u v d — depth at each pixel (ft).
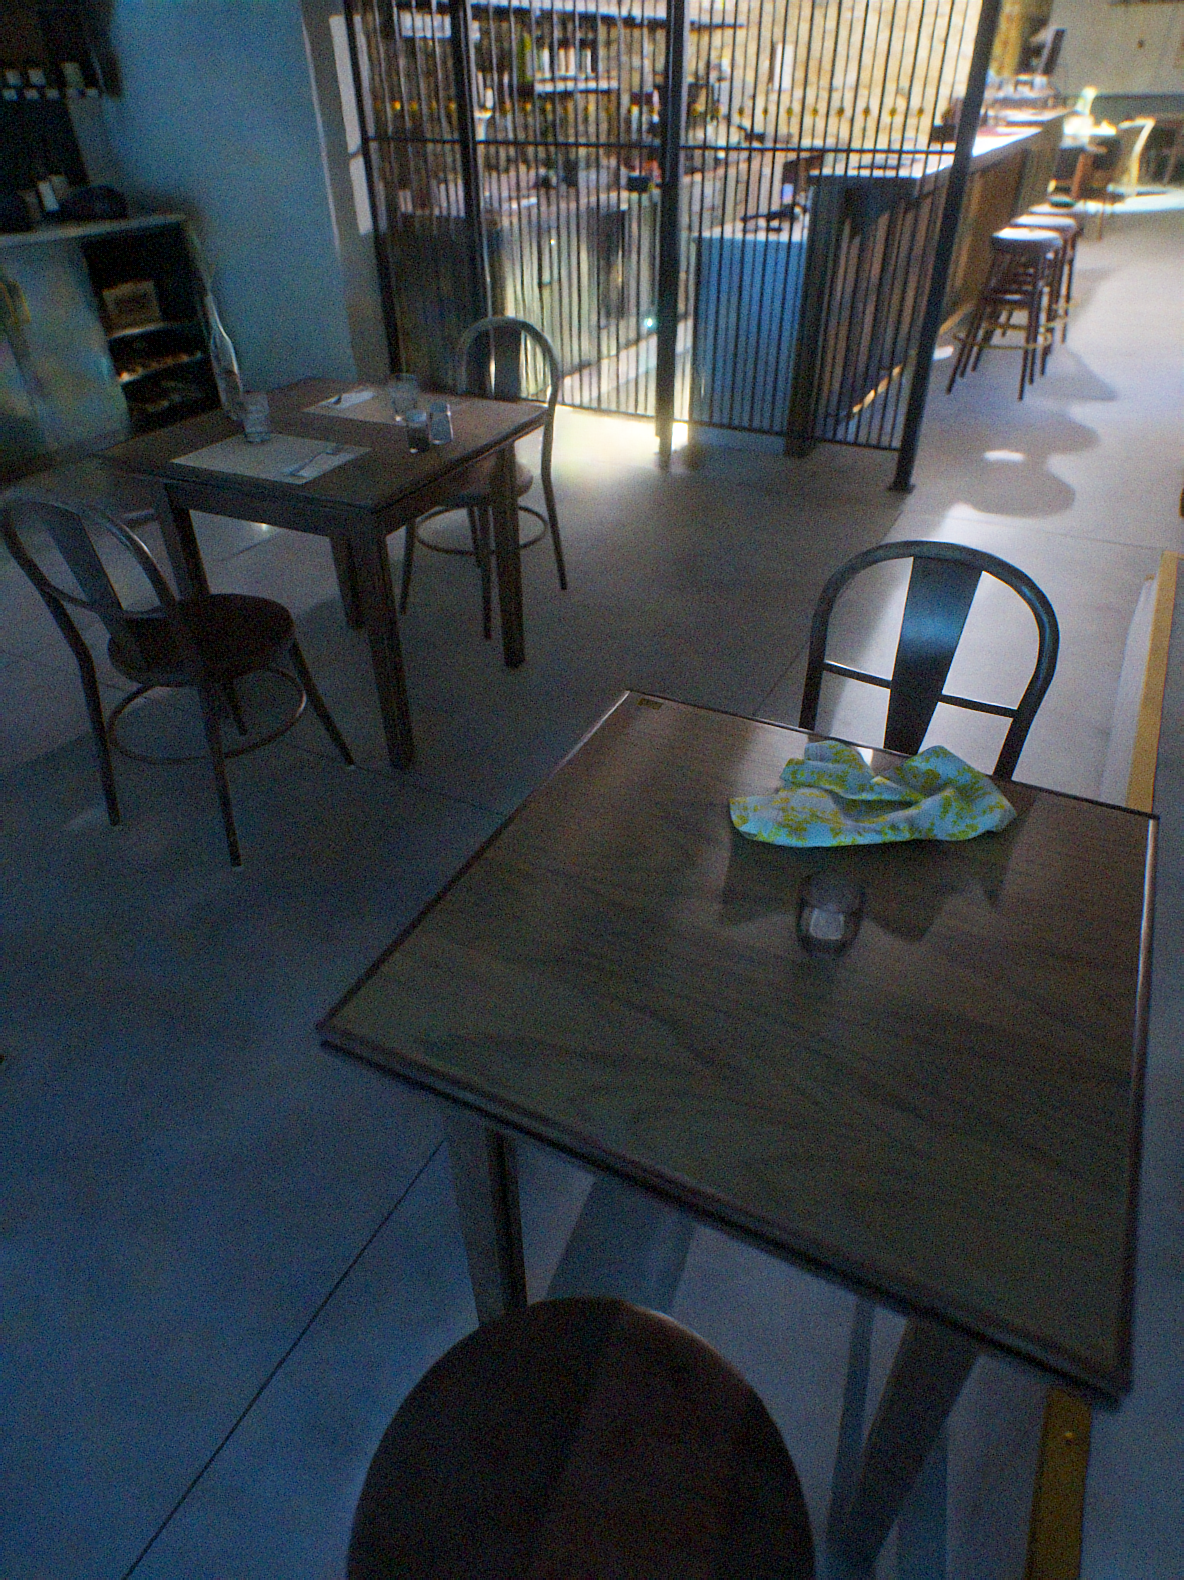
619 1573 2.692
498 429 7.988
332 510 6.780
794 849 3.655
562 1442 2.942
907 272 12.408
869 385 17.421
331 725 7.991
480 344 15.662
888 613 10.698
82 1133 5.513
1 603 11.034
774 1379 4.455
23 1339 4.629
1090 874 3.532
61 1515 4.072
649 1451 2.921
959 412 16.884
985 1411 4.350
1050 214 18.955
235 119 14.762
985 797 3.807
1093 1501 3.042
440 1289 4.790
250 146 14.883
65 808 7.950
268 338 16.647
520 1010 3.036
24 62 13.964
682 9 11.999
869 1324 4.646
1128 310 23.583
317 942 6.702
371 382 16.587
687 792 3.949
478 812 7.868
